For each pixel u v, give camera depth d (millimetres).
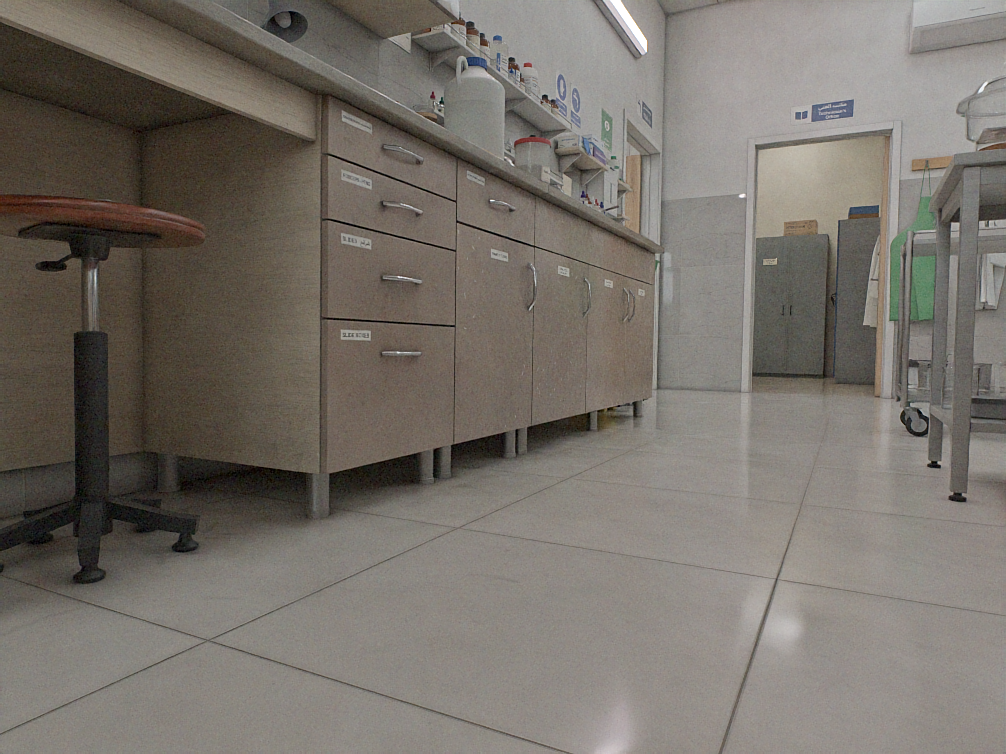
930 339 5113
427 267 1685
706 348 5879
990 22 4731
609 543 1275
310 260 1386
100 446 1156
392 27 2372
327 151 1359
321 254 1377
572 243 2543
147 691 714
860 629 898
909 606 981
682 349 5975
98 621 889
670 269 6003
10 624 876
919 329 5144
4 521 1369
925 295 5017
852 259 7367
